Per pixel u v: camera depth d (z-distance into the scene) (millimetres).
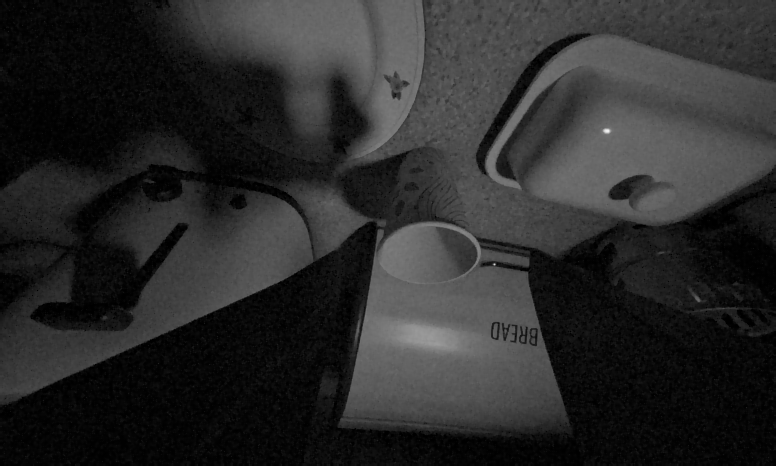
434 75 214
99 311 178
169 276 223
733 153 197
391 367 313
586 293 66
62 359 190
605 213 241
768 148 200
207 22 192
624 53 192
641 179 208
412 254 253
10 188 326
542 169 211
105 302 207
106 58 221
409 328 311
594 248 369
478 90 222
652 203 201
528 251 381
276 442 65
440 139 255
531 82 204
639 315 55
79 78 234
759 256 381
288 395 69
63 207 345
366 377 313
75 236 386
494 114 236
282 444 67
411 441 483
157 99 241
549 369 340
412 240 262
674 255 290
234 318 57
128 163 292
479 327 325
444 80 217
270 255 264
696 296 266
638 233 317
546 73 198
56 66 229
